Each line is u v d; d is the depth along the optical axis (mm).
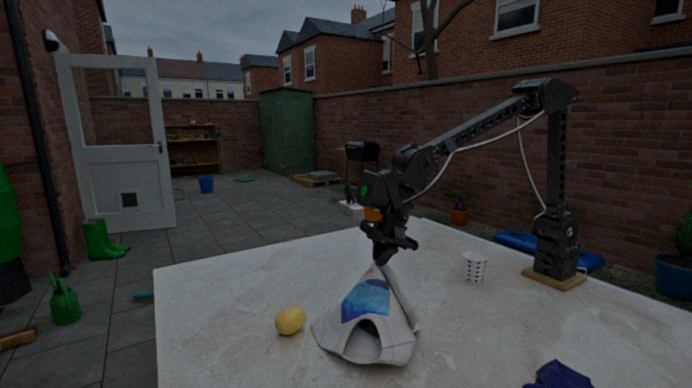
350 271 1038
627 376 611
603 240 3022
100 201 3761
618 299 867
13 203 2417
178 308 843
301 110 7372
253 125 8600
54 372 1743
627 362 646
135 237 3732
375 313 642
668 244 2643
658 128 2609
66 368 1770
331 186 6412
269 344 706
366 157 5205
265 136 8287
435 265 1075
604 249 3023
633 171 2774
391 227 660
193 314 817
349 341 674
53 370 1757
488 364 644
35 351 1904
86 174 3651
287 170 7457
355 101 6110
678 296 2357
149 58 3609
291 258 1138
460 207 4023
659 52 2526
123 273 2860
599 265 2829
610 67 2821
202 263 1105
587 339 713
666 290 2405
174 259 3139
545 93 749
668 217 2623
